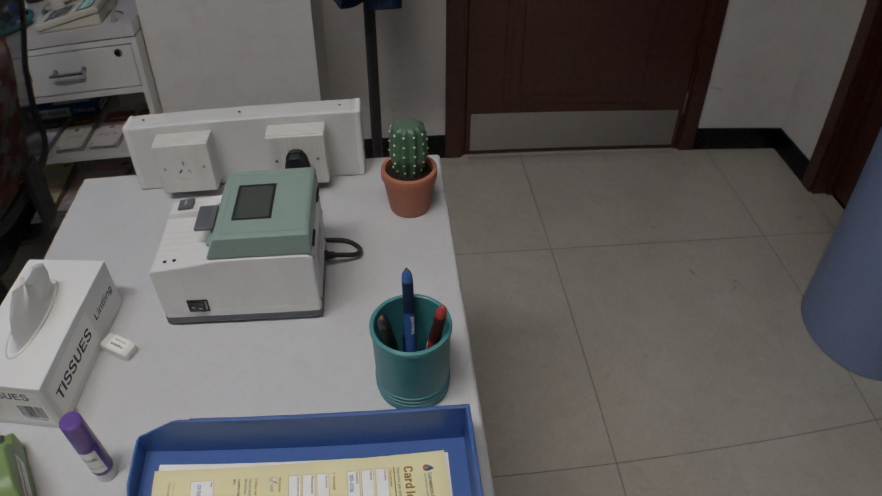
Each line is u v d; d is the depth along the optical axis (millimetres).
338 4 1487
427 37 2203
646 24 2225
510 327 1889
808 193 2401
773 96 2475
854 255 1621
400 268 854
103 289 751
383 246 886
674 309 1940
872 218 1536
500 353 1817
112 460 614
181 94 1884
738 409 1660
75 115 2109
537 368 1777
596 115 2476
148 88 1798
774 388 1708
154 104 1847
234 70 1854
